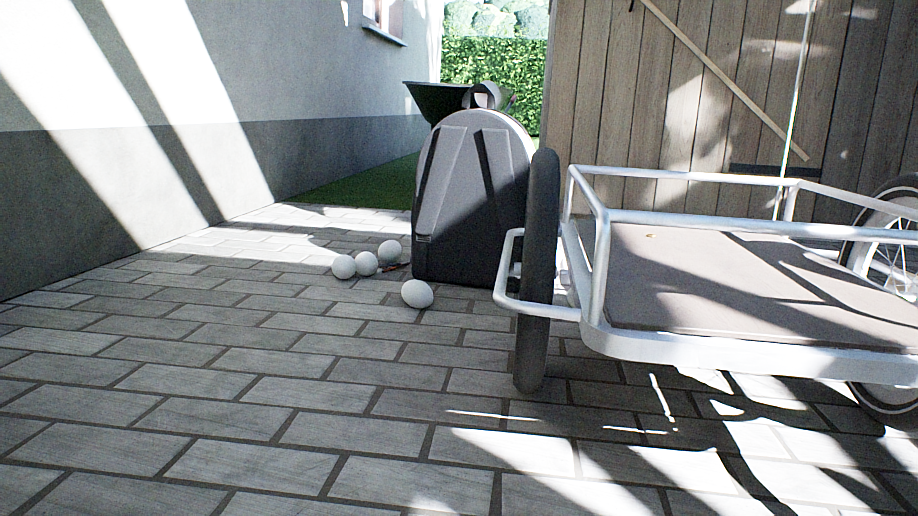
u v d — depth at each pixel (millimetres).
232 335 1245
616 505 776
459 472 826
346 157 3823
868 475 878
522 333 885
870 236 692
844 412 1067
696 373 1190
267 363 1124
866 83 2533
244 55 2388
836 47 2516
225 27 2227
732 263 1026
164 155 1919
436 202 1630
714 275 940
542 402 1041
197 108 2085
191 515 713
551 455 878
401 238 2226
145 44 1783
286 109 2836
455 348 1248
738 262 1035
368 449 870
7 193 1351
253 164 2543
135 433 873
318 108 3256
